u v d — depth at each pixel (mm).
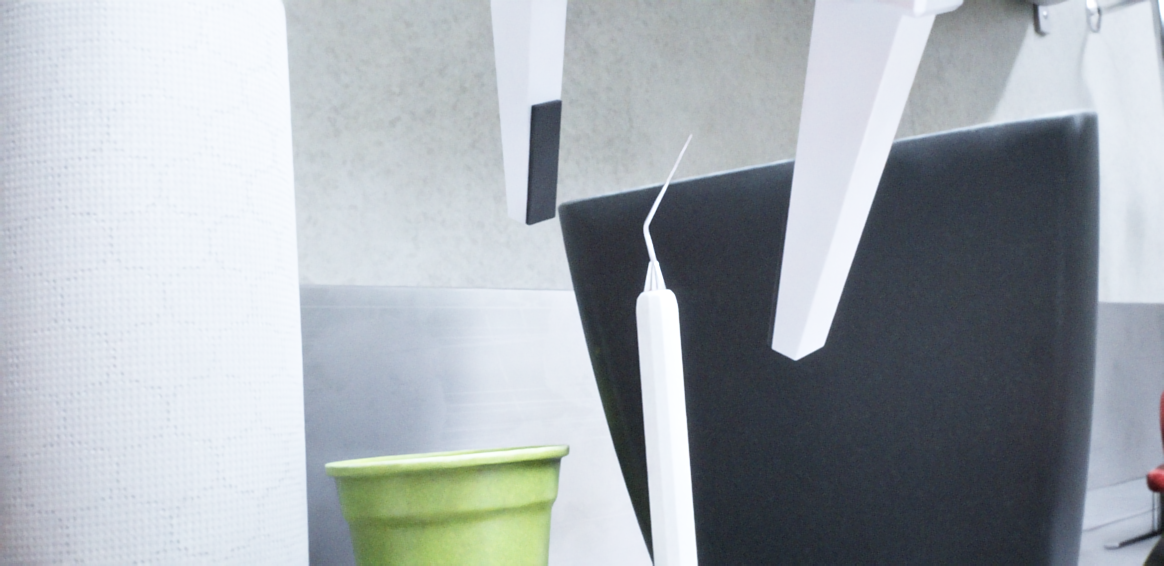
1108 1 1295
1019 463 370
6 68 345
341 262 577
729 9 818
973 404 373
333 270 573
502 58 329
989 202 366
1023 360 366
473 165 642
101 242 340
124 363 338
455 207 630
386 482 404
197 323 349
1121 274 1232
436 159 625
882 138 255
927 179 373
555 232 679
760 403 401
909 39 243
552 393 644
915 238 375
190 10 359
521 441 625
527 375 633
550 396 643
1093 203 359
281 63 397
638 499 423
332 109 583
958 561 382
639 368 416
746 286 398
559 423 645
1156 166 1338
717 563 414
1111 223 1229
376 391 566
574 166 696
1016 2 1133
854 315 385
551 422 641
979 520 377
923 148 373
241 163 367
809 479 398
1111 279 1213
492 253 644
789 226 269
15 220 340
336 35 590
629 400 418
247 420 358
